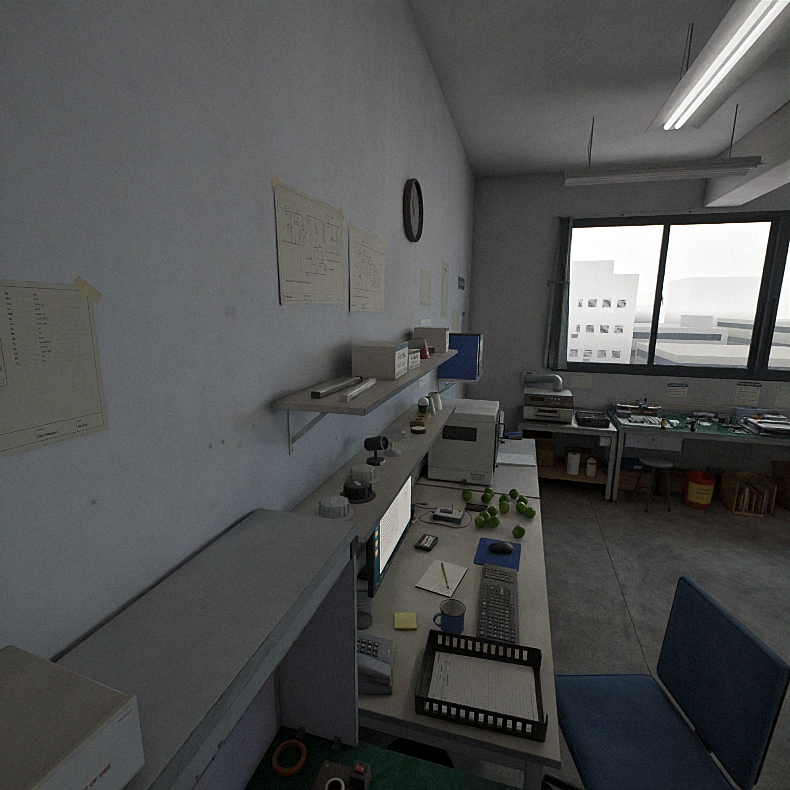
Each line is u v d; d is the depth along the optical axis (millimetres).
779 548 3451
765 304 4290
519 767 1121
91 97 610
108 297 654
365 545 1846
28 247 545
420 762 1058
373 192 1723
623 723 1487
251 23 935
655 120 2248
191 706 532
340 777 1011
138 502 730
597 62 2480
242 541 904
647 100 2927
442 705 1213
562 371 4879
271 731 1100
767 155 3126
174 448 800
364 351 1443
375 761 1059
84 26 594
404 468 1568
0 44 503
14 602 555
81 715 417
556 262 4596
